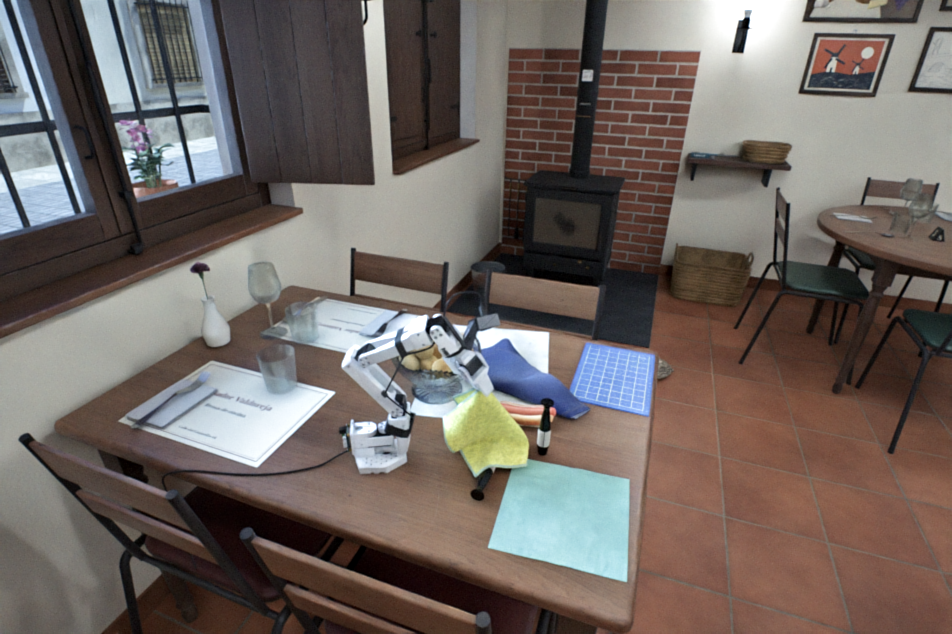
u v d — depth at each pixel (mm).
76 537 1213
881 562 1629
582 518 852
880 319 3193
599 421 1086
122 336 1240
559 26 3328
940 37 2689
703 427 2234
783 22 2910
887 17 2733
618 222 3727
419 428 1059
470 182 3313
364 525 838
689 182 3464
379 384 884
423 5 2508
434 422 1077
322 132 1552
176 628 1418
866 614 1473
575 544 808
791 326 3094
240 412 1096
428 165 2685
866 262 2756
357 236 2162
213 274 1474
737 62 3073
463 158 3127
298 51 1451
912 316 2174
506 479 934
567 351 1342
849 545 1688
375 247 2319
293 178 1626
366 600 672
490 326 878
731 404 2385
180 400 1118
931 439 2170
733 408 2358
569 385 1204
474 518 854
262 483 917
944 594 1527
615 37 3244
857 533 1732
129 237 1315
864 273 3324
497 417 944
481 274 3202
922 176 2990
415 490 908
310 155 1588
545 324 3067
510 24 3425
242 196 1655
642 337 2938
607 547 804
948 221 2517
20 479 1072
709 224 3535
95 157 1199
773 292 3545
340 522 844
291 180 1630
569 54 3358
